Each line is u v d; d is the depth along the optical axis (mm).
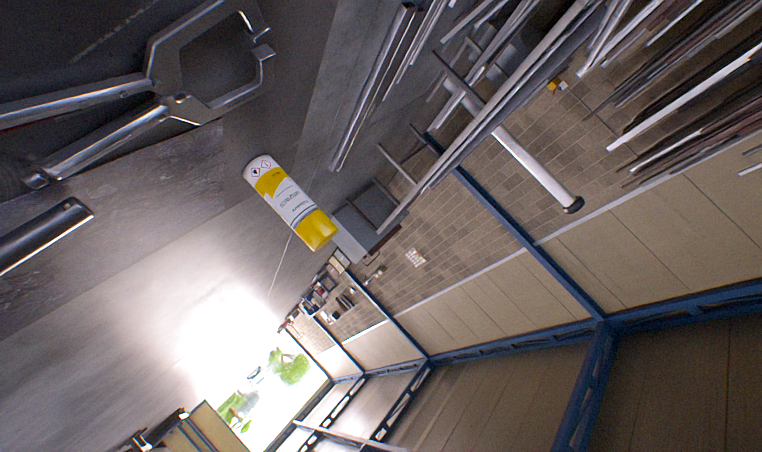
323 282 12540
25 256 355
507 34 2815
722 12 2644
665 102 3321
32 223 356
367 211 5470
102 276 556
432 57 3169
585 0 2265
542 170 4085
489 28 3732
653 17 2908
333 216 5437
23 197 341
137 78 322
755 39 2780
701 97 3107
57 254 440
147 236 563
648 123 3335
